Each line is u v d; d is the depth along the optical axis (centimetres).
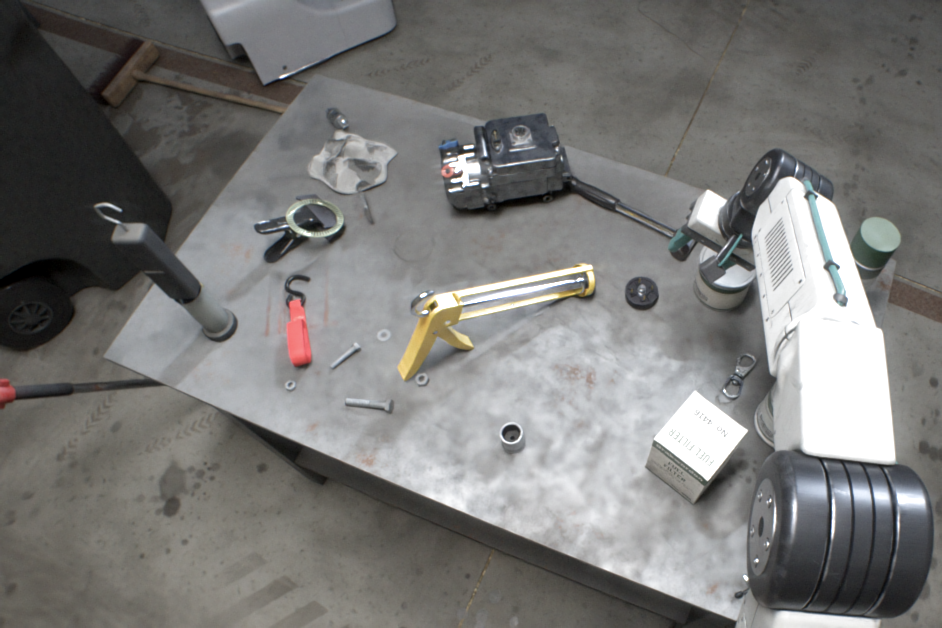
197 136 227.1
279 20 216.1
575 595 177.7
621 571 97.2
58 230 173.2
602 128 233.4
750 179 72.9
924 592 181.3
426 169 120.8
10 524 176.1
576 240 116.4
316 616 172.3
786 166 68.0
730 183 227.1
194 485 182.9
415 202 118.1
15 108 146.0
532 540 98.3
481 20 252.0
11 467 182.1
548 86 239.9
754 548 47.5
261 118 230.7
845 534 40.9
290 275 112.0
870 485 42.6
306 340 106.6
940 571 183.7
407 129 124.1
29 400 189.5
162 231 207.8
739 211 75.5
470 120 125.4
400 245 114.7
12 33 137.5
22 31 145.5
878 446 44.9
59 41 242.2
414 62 242.4
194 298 96.0
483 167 107.3
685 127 235.3
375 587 175.9
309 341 107.7
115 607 170.2
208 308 100.2
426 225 116.4
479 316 110.4
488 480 101.0
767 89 244.5
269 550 177.8
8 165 152.6
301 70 236.6
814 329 48.9
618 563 97.6
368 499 184.0
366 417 103.6
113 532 177.1
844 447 44.7
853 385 47.0
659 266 115.2
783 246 60.5
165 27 246.7
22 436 185.5
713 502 101.3
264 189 118.2
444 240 115.4
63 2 249.9
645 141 232.1
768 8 261.9
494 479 101.1
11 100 144.3
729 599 96.5
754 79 246.1
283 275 111.9
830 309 50.1
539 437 103.7
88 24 246.0
